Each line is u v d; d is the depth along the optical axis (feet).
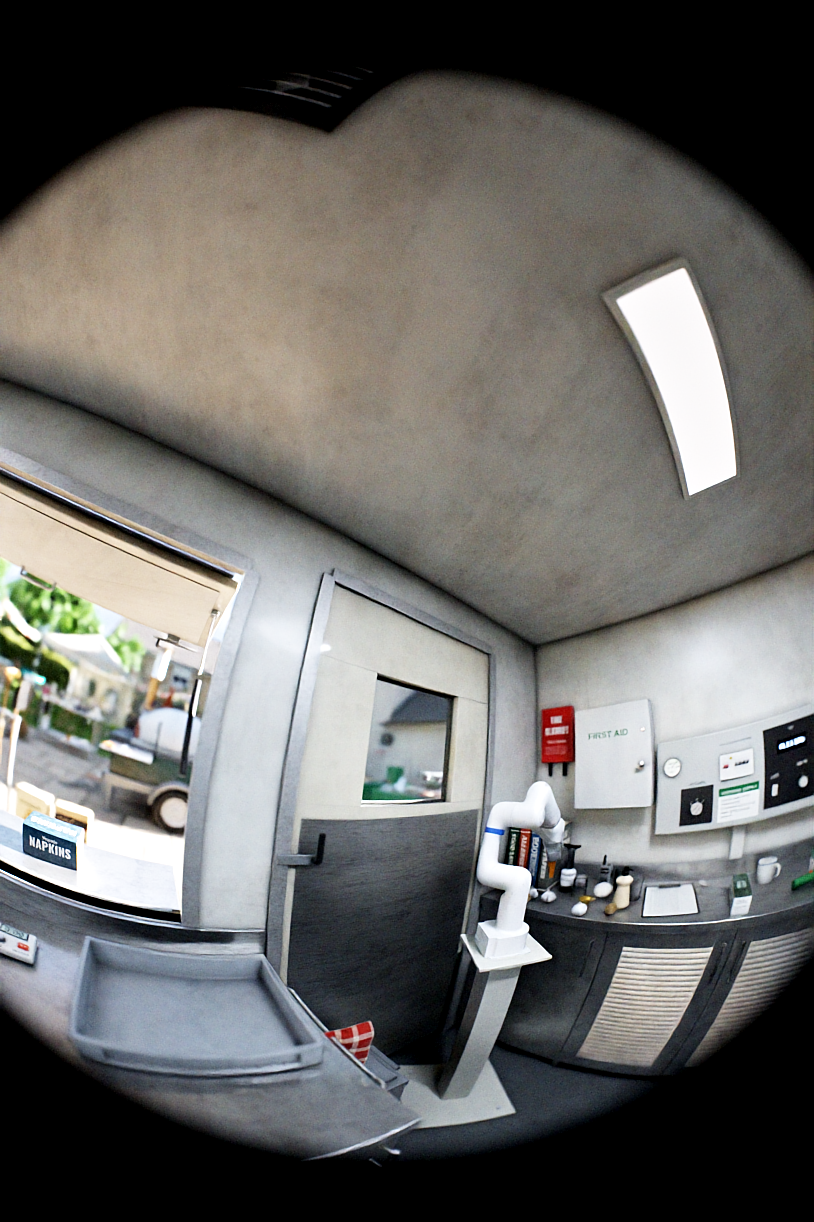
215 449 2.341
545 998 1.487
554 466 2.174
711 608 3.042
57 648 19.352
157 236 0.556
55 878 0.826
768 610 2.181
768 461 1.151
